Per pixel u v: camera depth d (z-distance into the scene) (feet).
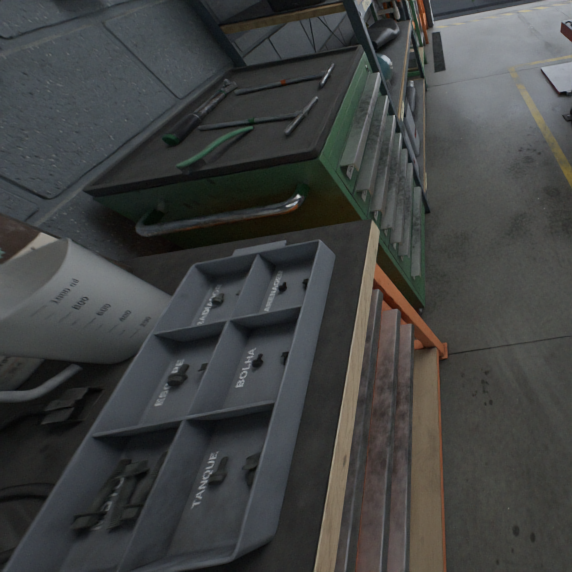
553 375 3.360
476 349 3.673
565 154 6.061
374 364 1.316
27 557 0.699
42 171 1.548
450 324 3.939
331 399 0.943
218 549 0.712
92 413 1.018
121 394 0.929
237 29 2.800
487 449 2.991
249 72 2.804
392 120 3.201
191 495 0.814
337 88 2.207
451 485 2.843
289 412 0.869
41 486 0.868
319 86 2.289
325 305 1.183
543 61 9.446
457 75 9.652
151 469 0.870
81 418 1.009
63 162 1.635
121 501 0.799
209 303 1.253
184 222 1.630
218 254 1.469
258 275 1.227
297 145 1.690
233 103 2.297
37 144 1.546
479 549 2.538
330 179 1.734
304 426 0.901
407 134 5.046
